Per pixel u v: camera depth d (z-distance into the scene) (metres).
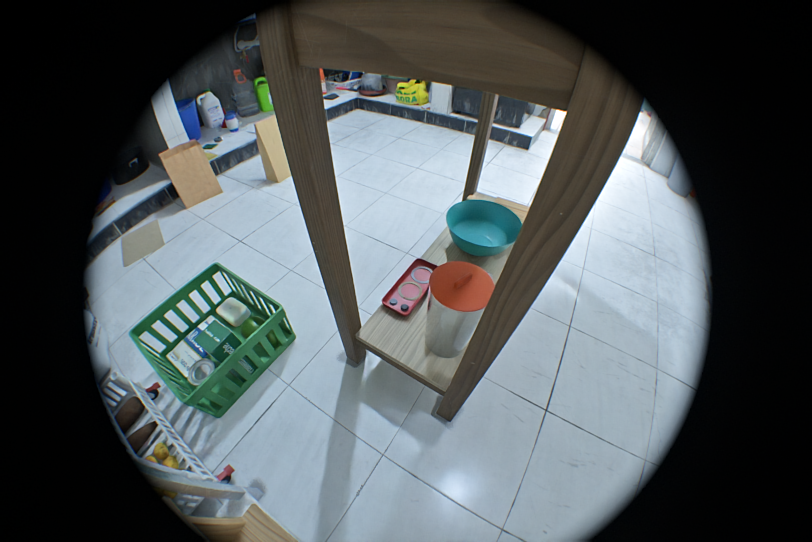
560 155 0.183
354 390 0.764
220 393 0.741
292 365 0.807
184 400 0.565
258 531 0.458
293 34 0.232
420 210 1.310
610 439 0.669
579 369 0.804
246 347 0.673
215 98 1.746
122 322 0.882
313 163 0.342
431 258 0.874
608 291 1.004
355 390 0.764
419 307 0.751
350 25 0.203
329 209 0.409
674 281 1.047
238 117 1.961
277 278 1.025
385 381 0.781
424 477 0.629
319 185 0.369
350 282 0.561
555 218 0.216
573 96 0.154
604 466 0.626
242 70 1.920
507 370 0.805
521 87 0.176
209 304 0.878
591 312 0.941
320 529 0.553
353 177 1.503
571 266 1.086
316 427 0.699
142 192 1.283
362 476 0.628
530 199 1.394
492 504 0.588
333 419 0.713
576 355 0.834
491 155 1.716
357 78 2.413
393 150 1.729
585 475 0.617
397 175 1.520
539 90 0.171
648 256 1.142
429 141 1.831
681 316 0.928
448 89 1.795
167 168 1.148
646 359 0.818
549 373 0.797
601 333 0.885
